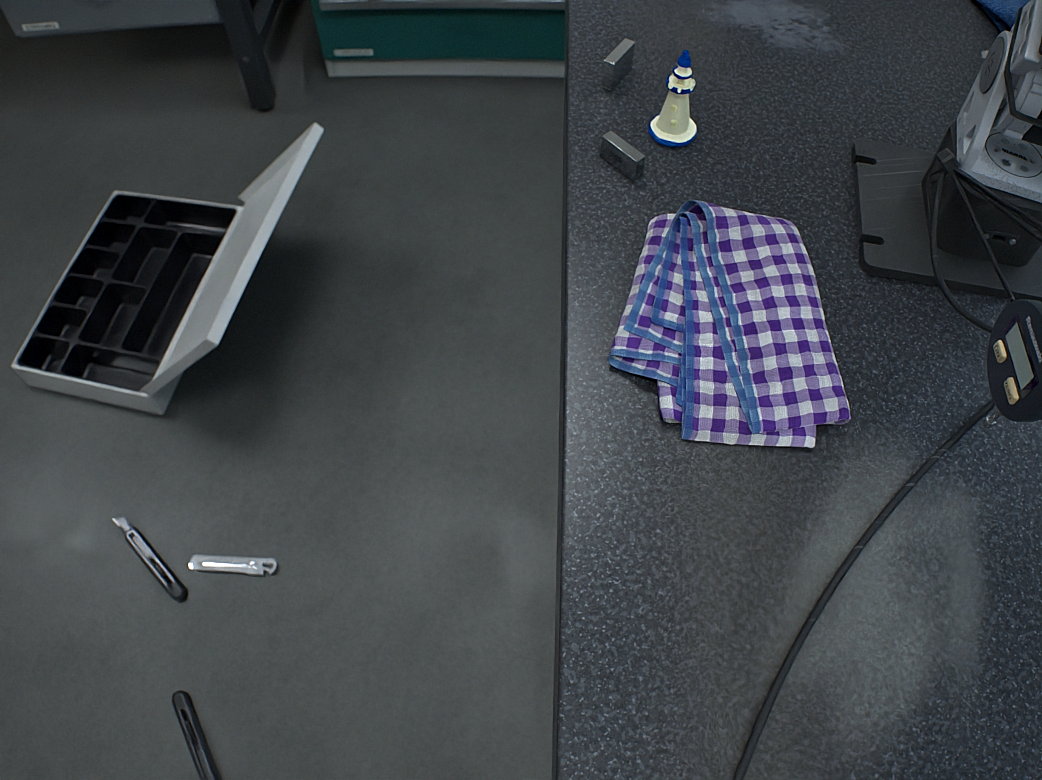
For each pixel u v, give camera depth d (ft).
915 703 1.321
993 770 1.257
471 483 4.553
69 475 4.548
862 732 1.300
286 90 6.219
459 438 4.692
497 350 4.990
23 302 5.190
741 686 1.345
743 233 1.731
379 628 4.140
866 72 2.156
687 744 1.297
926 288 1.772
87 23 5.280
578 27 2.228
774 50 2.192
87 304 5.161
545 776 3.776
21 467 4.569
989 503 1.509
